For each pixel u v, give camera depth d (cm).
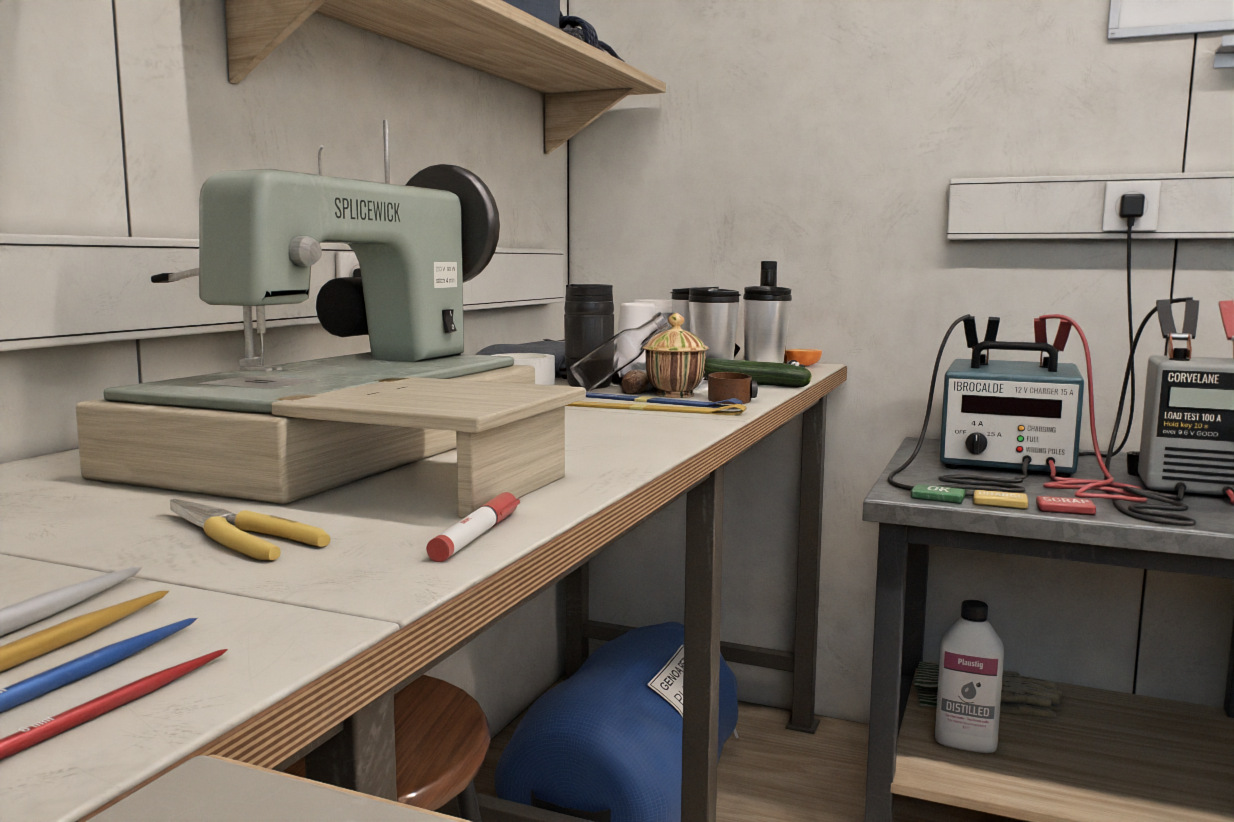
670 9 199.0
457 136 170.8
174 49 113.5
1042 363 173.1
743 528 208.9
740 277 201.3
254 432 80.6
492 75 180.5
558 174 208.6
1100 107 172.0
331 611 57.0
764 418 131.1
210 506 75.3
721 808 172.7
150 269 107.0
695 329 164.5
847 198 190.8
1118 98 170.7
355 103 144.5
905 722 169.0
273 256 88.6
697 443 109.1
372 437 90.9
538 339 204.9
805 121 191.8
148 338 112.8
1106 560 134.1
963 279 184.8
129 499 82.5
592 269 213.8
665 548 216.6
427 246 111.4
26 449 99.6
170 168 114.1
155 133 111.8
